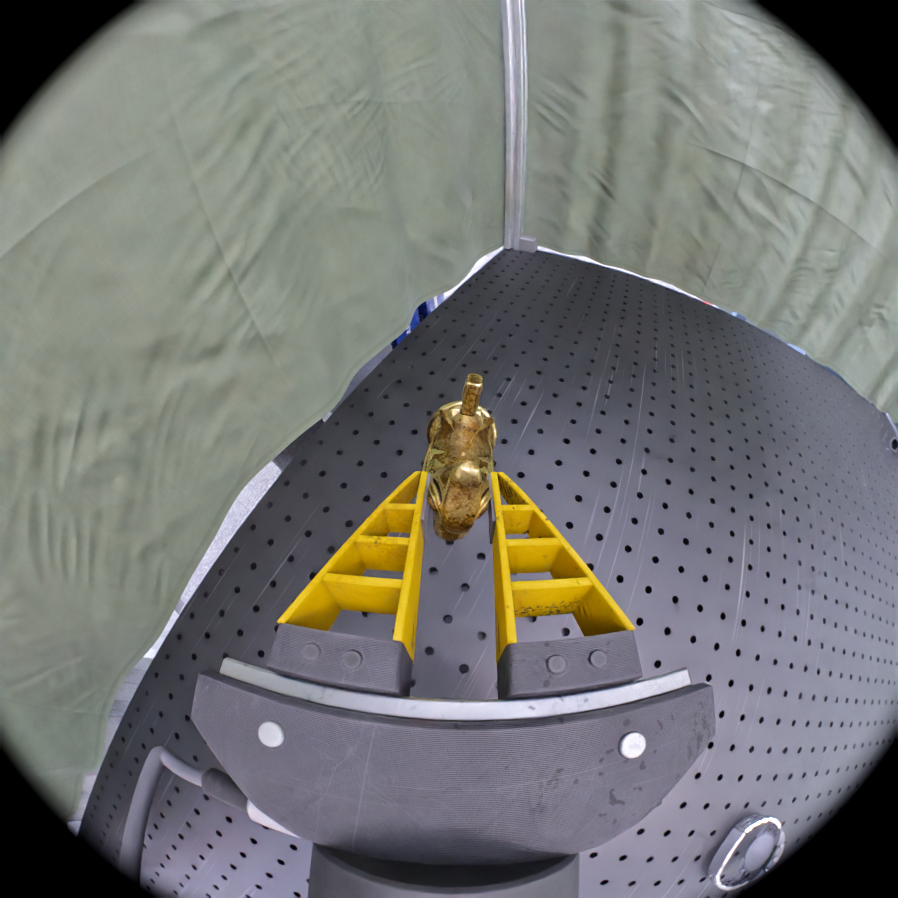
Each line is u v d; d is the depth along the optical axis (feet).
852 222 0.446
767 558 0.589
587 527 0.731
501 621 0.240
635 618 0.584
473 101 0.924
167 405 0.557
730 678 0.437
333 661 0.191
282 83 0.363
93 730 0.291
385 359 1.155
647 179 1.114
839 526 0.562
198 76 0.205
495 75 0.883
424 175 0.951
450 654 0.586
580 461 0.844
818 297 0.881
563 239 1.641
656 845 0.212
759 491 0.714
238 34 0.189
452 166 1.015
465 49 0.676
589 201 1.404
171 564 0.622
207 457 0.708
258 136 0.411
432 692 0.538
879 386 0.783
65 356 0.297
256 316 0.651
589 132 1.066
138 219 0.313
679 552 0.658
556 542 0.287
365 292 0.976
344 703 0.183
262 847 0.251
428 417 0.973
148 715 0.420
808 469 0.720
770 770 0.223
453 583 0.681
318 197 0.651
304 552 0.739
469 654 0.584
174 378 0.548
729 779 0.266
